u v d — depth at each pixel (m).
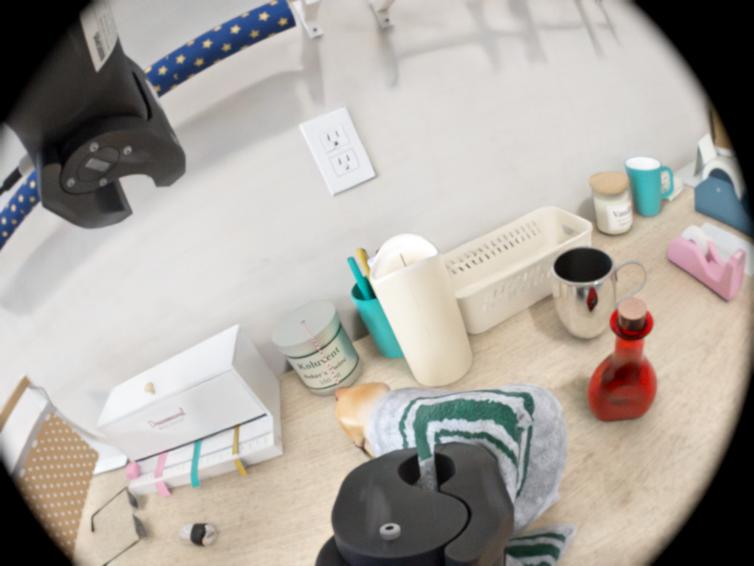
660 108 0.532
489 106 0.491
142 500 0.432
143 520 0.393
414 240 0.418
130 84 0.114
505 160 0.534
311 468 0.406
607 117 0.526
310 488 0.379
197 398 0.445
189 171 0.452
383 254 0.426
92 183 0.133
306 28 0.391
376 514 0.108
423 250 0.413
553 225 0.559
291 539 0.322
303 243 0.532
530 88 0.485
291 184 0.493
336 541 0.100
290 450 0.444
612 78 0.490
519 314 0.486
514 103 0.494
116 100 0.110
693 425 0.216
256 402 0.466
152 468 0.461
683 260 0.369
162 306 0.526
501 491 0.104
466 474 0.126
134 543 0.328
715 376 0.233
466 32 0.431
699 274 0.337
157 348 0.554
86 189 0.133
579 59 0.468
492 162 0.532
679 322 0.320
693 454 0.193
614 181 0.483
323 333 0.463
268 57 0.407
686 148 0.591
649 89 0.508
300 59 0.417
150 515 0.400
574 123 0.523
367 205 0.527
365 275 0.536
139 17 0.322
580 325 0.368
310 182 0.497
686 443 0.208
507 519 0.086
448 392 0.271
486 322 0.479
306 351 0.467
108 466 0.525
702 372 0.250
